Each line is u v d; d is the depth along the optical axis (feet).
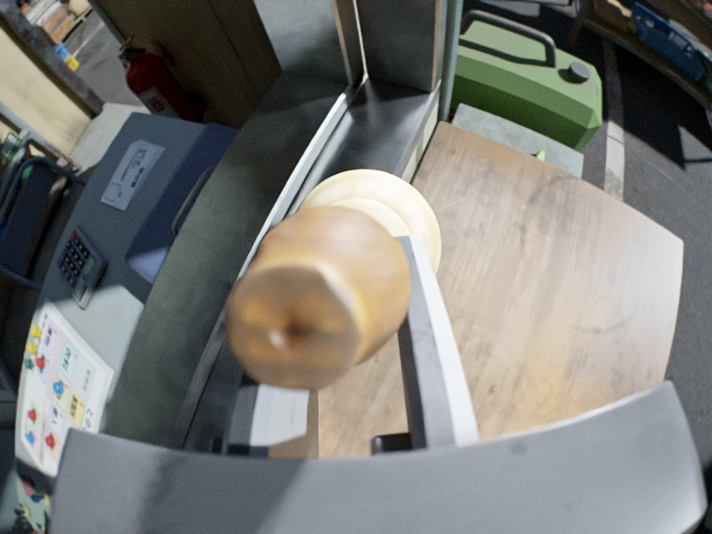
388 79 0.842
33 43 2.944
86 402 1.541
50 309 1.753
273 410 0.166
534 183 0.882
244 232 0.716
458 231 0.872
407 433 0.174
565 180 0.874
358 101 0.845
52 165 2.380
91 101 5.288
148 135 2.019
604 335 0.750
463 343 0.799
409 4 0.569
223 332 0.700
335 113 0.787
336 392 0.804
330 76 0.791
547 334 0.776
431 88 0.806
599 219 0.831
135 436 0.623
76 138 5.535
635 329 0.737
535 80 2.243
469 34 2.445
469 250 0.856
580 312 0.776
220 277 0.696
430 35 0.635
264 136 0.778
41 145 4.630
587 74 2.108
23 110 3.727
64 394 1.572
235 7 1.974
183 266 0.714
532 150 2.321
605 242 0.812
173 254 0.726
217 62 2.796
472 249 0.856
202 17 2.154
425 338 0.194
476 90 2.544
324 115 0.773
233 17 2.097
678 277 0.746
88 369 1.595
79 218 1.933
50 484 1.416
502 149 0.921
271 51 2.428
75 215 1.950
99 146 5.381
